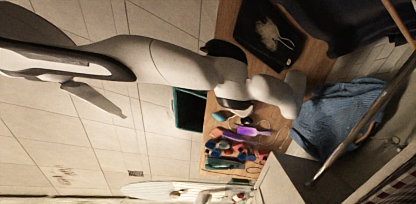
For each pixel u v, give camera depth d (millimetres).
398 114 497
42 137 1221
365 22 519
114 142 1420
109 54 273
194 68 319
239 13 584
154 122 1410
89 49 264
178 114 956
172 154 1701
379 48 610
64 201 1552
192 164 1887
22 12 262
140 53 288
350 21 520
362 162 584
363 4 421
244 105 463
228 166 1092
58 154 1341
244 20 602
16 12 257
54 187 1536
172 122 1461
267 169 636
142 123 1383
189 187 1203
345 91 618
